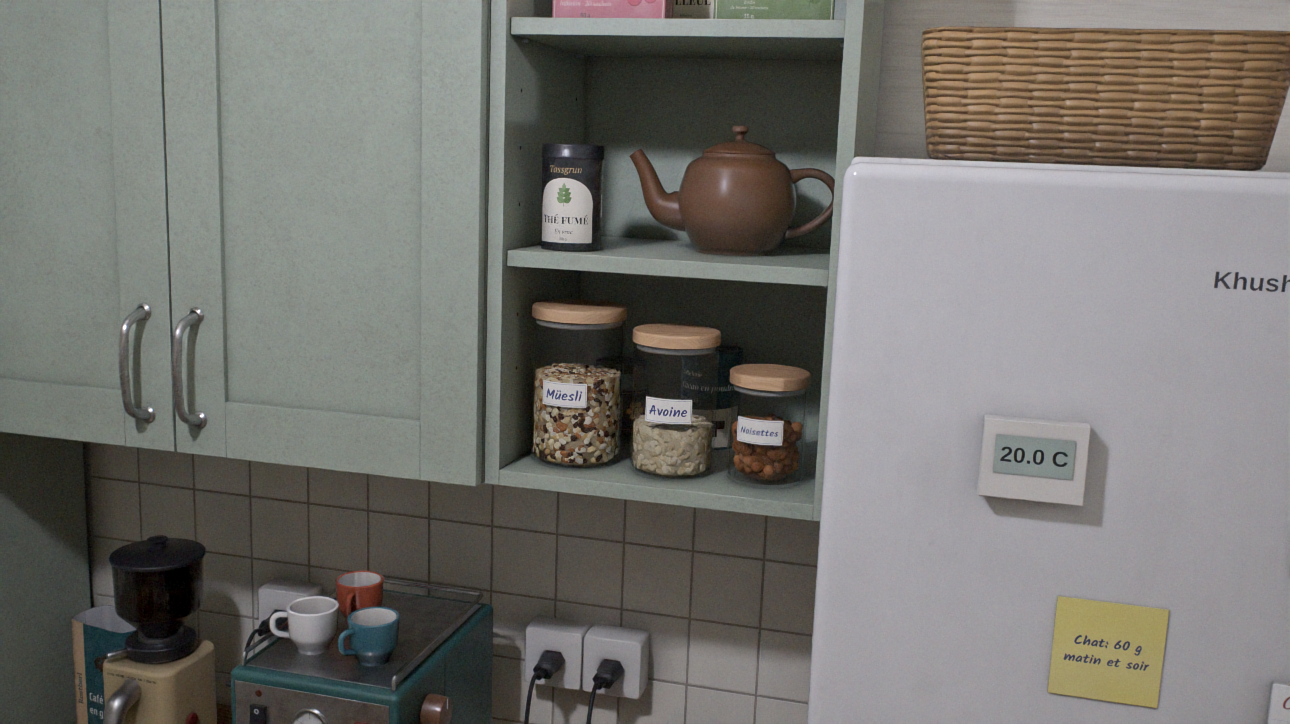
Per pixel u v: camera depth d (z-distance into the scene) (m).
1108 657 0.852
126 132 1.380
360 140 1.313
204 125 1.352
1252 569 0.818
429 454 1.346
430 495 1.719
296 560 1.797
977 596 0.871
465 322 1.307
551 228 1.326
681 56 1.488
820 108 1.473
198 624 1.865
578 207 1.316
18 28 1.405
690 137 1.522
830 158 1.480
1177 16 1.370
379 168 1.313
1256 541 0.815
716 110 1.507
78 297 1.445
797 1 1.254
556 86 1.434
